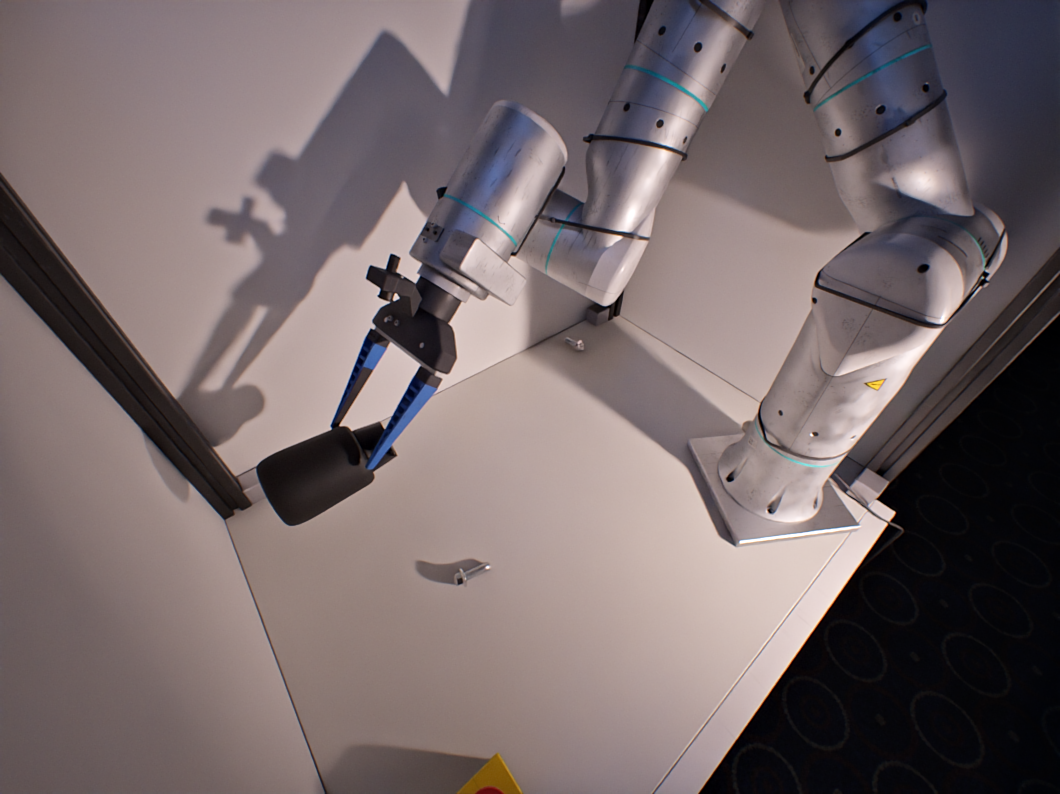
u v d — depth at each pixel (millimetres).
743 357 869
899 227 449
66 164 403
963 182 459
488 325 869
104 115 402
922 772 1050
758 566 645
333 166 543
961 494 1607
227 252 521
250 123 470
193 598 407
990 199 519
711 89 464
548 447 791
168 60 408
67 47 368
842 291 459
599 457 778
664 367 953
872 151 459
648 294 987
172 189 459
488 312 849
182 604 378
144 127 422
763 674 550
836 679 1182
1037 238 504
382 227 624
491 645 563
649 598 609
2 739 167
